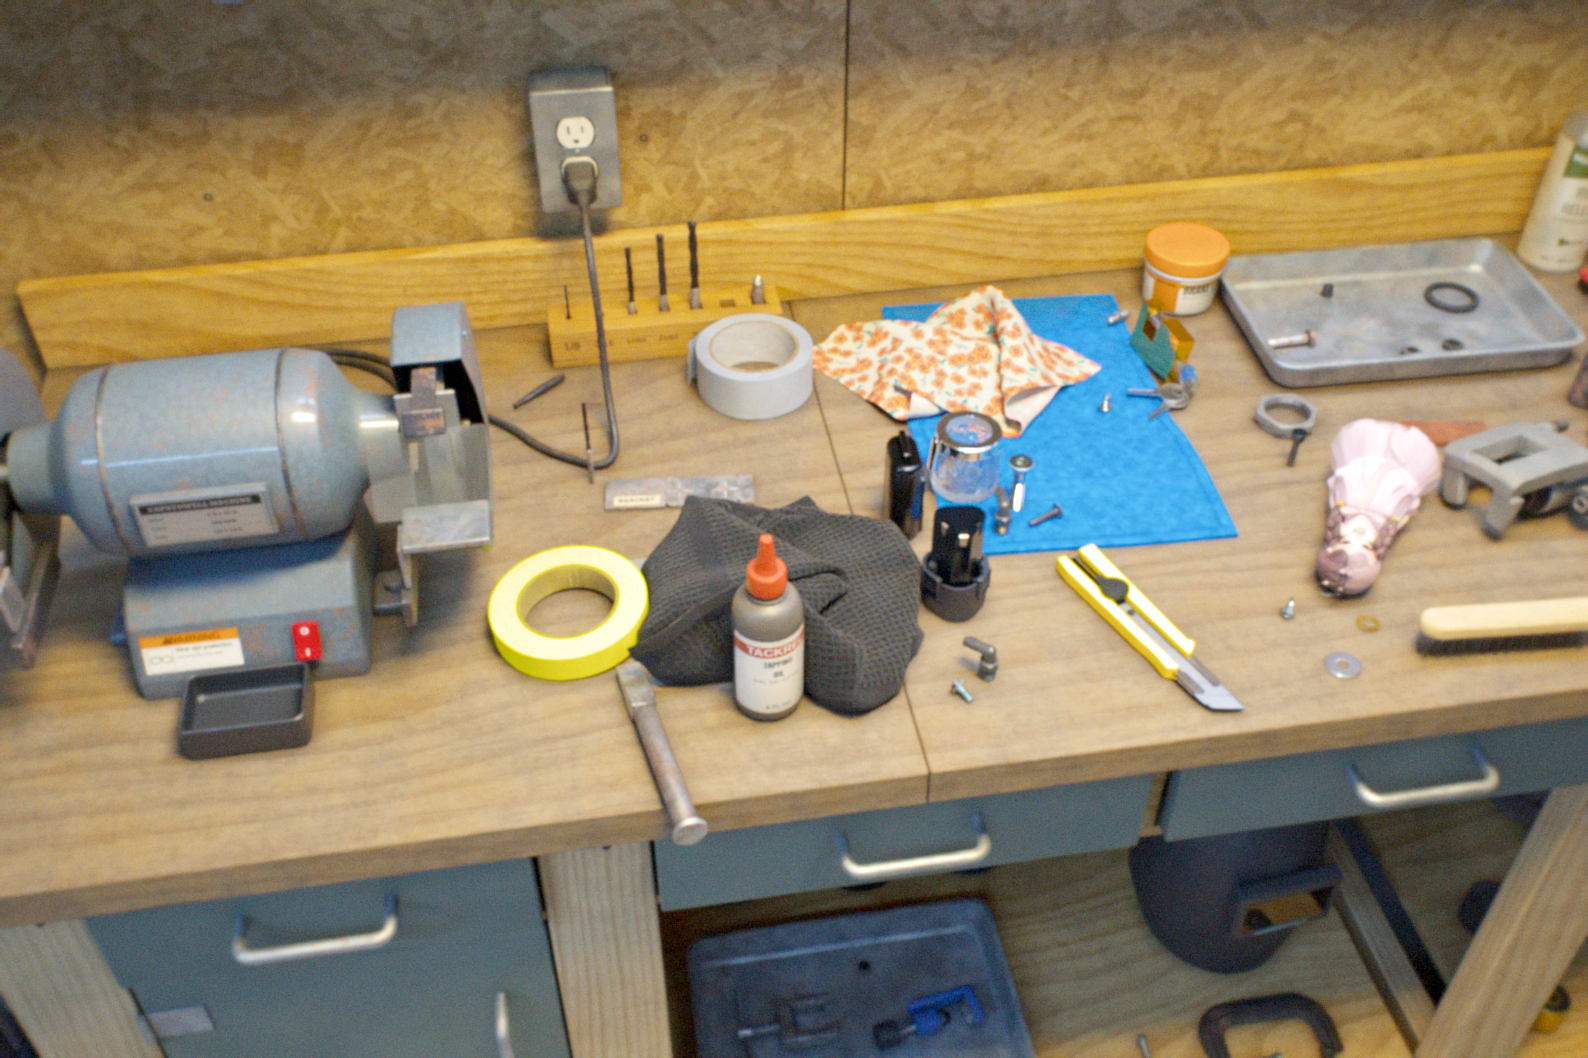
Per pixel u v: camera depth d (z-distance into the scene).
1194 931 1.761
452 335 1.076
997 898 1.891
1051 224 1.562
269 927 1.162
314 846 1.063
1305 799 1.273
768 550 1.055
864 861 1.231
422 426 1.007
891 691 1.153
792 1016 1.747
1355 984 1.801
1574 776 1.315
